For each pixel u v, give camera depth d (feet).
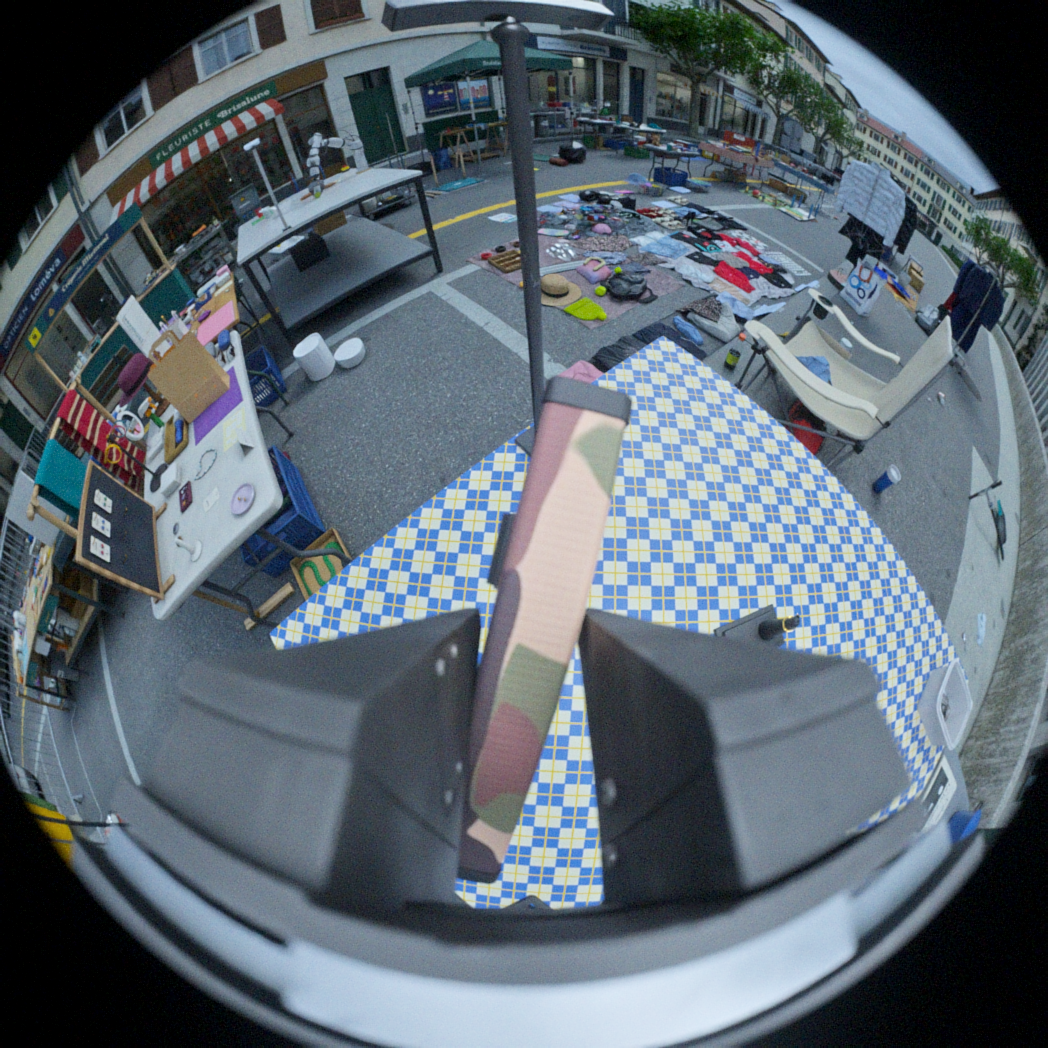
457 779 0.216
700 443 1.840
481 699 0.308
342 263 7.462
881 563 1.442
